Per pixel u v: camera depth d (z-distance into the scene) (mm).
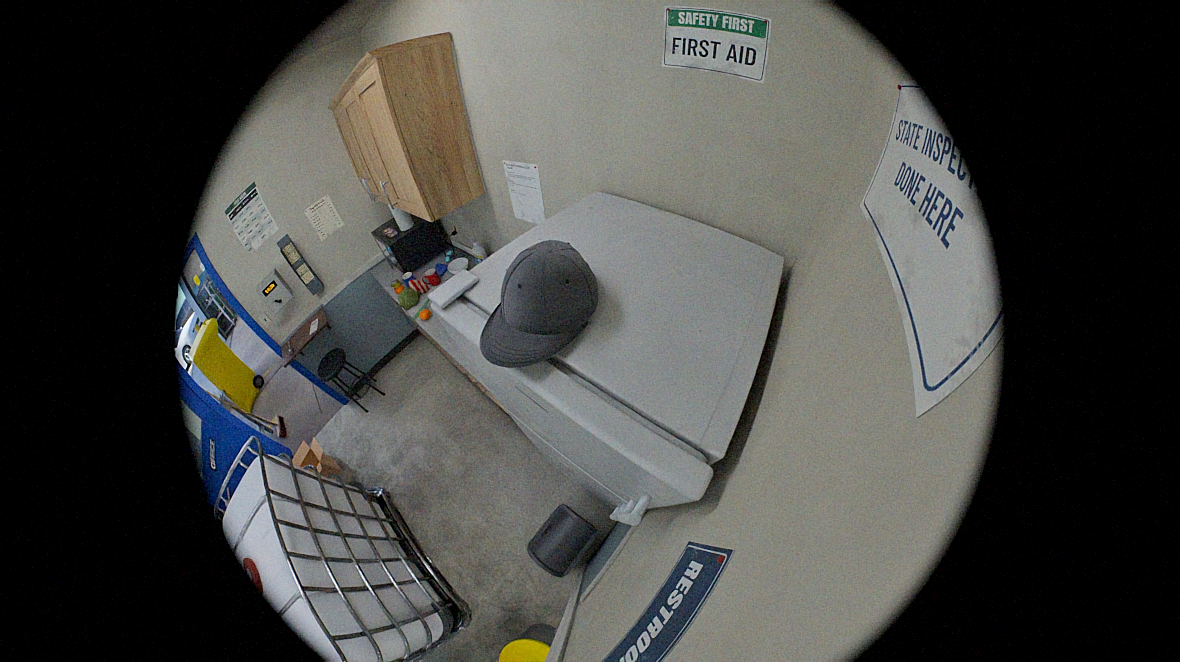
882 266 157
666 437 338
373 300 1937
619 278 512
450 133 859
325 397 2059
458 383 2172
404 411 2004
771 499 186
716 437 318
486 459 1780
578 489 1653
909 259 113
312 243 1287
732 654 83
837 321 226
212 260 563
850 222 261
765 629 81
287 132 715
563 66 549
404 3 440
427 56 572
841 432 142
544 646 812
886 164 156
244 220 727
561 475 1713
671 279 507
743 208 578
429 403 2054
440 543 1397
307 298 1407
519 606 1180
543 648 809
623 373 383
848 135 303
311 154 969
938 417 57
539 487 1664
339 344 1792
